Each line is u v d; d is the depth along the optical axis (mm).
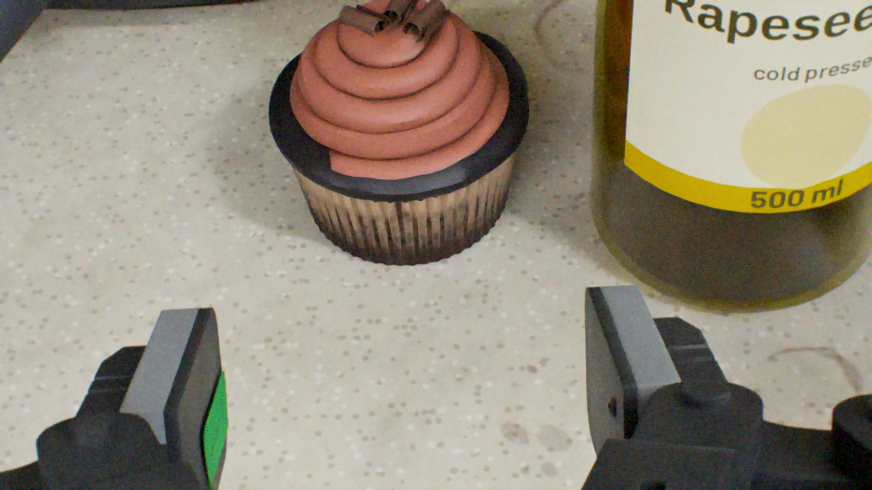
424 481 355
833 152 337
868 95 327
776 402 365
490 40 399
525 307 388
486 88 374
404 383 374
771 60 314
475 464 357
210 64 454
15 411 374
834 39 310
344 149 369
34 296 398
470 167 369
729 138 334
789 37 309
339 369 378
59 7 452
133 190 422
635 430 158
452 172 368
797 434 167
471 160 370
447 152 370
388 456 360
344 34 371
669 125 339
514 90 385
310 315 389
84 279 401
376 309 390
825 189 346
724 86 323
